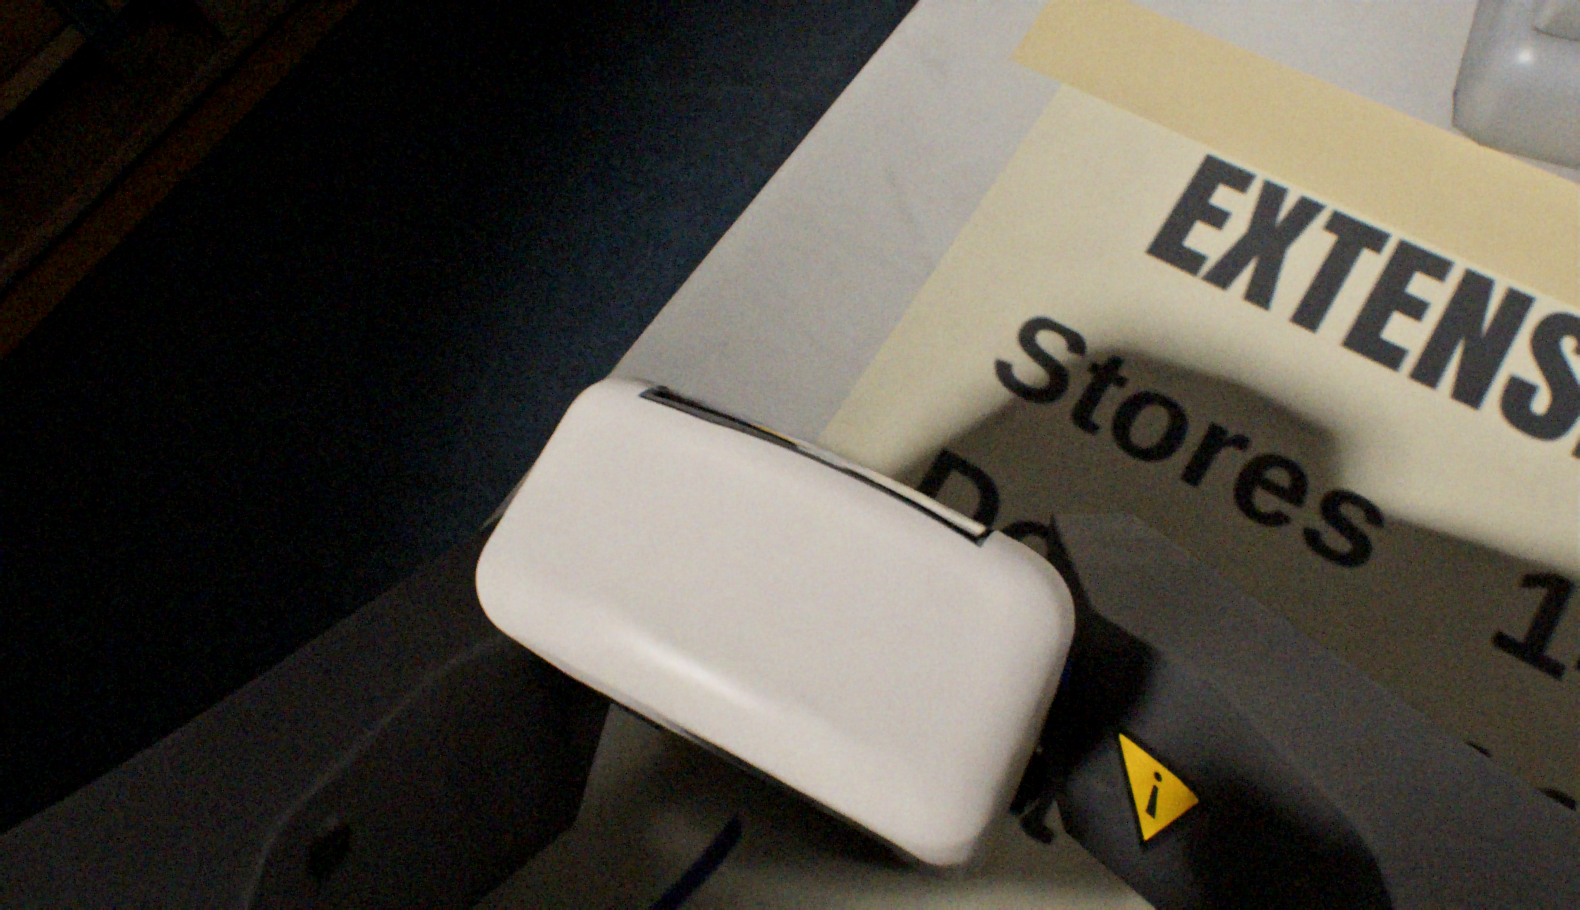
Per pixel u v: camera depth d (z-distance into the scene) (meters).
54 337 1.074
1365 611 0.146
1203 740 0.093
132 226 1.110
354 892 0.085
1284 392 0.158
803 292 0.172
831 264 0.173
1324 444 0.154
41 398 1.051
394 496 0.977
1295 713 0.088
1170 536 0.152
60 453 1.028
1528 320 0.158
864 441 0.162
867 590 0.075
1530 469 0.150
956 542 0.077
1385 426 0.154
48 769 0.923
